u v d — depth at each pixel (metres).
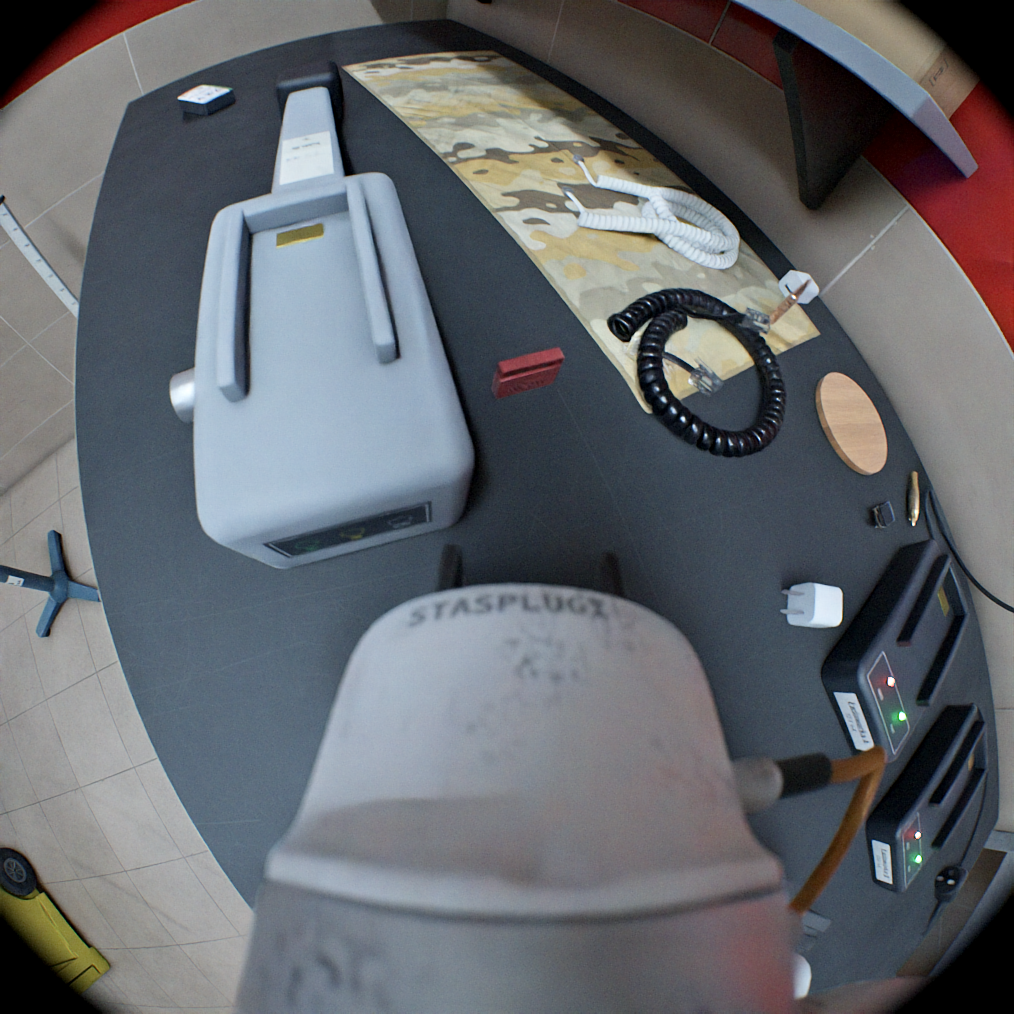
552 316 0.286
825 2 0.077
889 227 0.251
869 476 0.298
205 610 0.201
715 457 0.273
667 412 0.258
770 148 0.313
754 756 0.218
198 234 0.272
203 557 0.208
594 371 0.277
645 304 0.278
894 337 0.309
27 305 0.572
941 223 0.196
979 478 0.265
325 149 0.244
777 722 0.226
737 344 0.308
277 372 0.149
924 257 0.233
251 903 0.153
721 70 0.287
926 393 0.299
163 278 0.255
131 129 0.328
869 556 0.274
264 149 0.316
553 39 0.430
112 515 0.204
